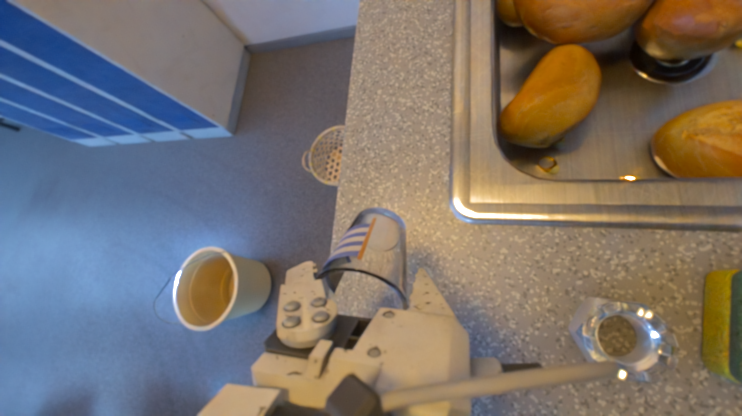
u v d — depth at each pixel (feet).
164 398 4.420
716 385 0.633
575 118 1.085
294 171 4.732
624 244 0.742
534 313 0.763
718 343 0.608
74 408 4.877
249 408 0.271
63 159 6.717
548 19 1.165
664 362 0.592
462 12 1.033
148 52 3.854
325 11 4.643
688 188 0.724
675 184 0.733
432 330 0.340
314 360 0.308
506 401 0.735
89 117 5.046
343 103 4.774
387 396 0.227
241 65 5.470
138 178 5.801
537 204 0.815
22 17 2.915
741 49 1.212
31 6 2.841
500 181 0.860
